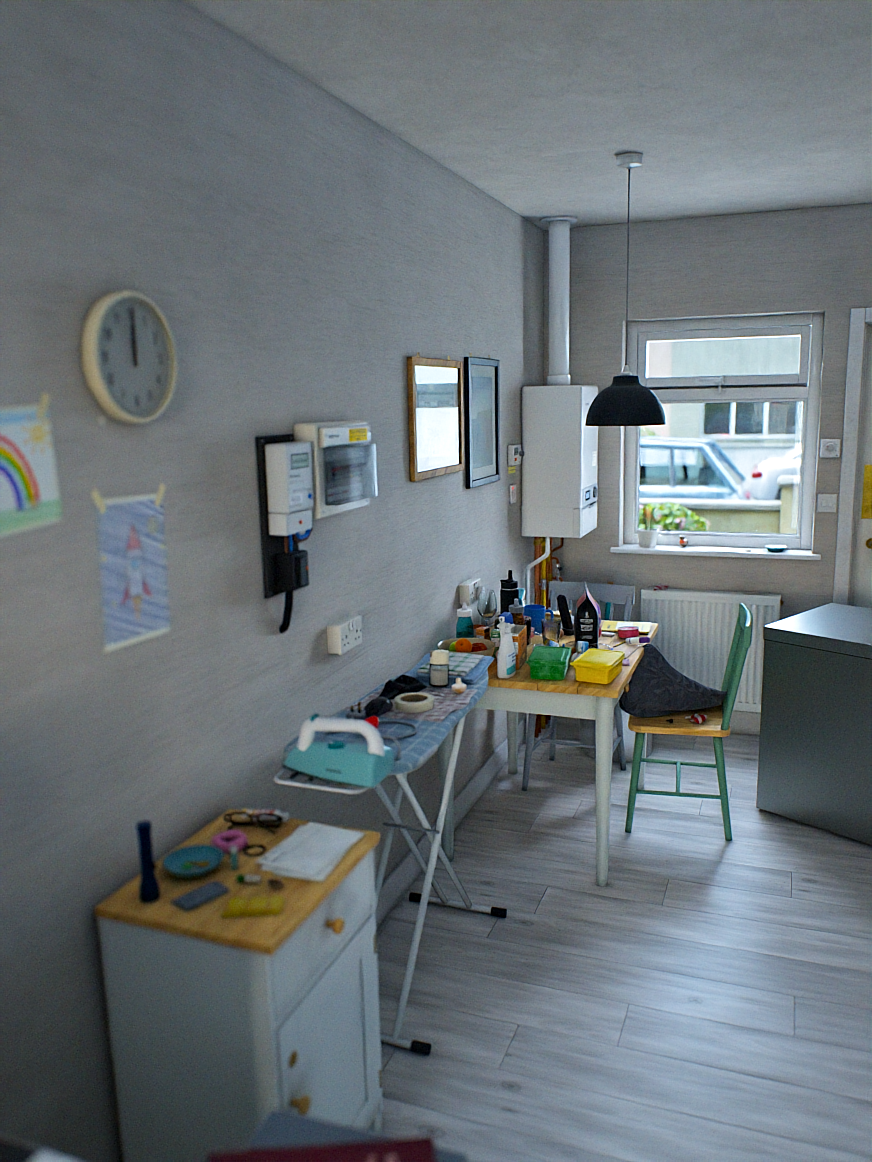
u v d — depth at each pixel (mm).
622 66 2396
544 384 4868
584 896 3281
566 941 3011
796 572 4595
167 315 1945
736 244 4417
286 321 2398
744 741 4713
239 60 2141
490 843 3691
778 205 4209
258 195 2245
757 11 2062
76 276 1694
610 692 3158
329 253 2597
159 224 1905
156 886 1812
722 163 3425
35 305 1606
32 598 1634
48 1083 1724
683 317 4590
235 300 2176
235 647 2249
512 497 4383
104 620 1809
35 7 1570
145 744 1946
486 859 3562
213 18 2040
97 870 1825
